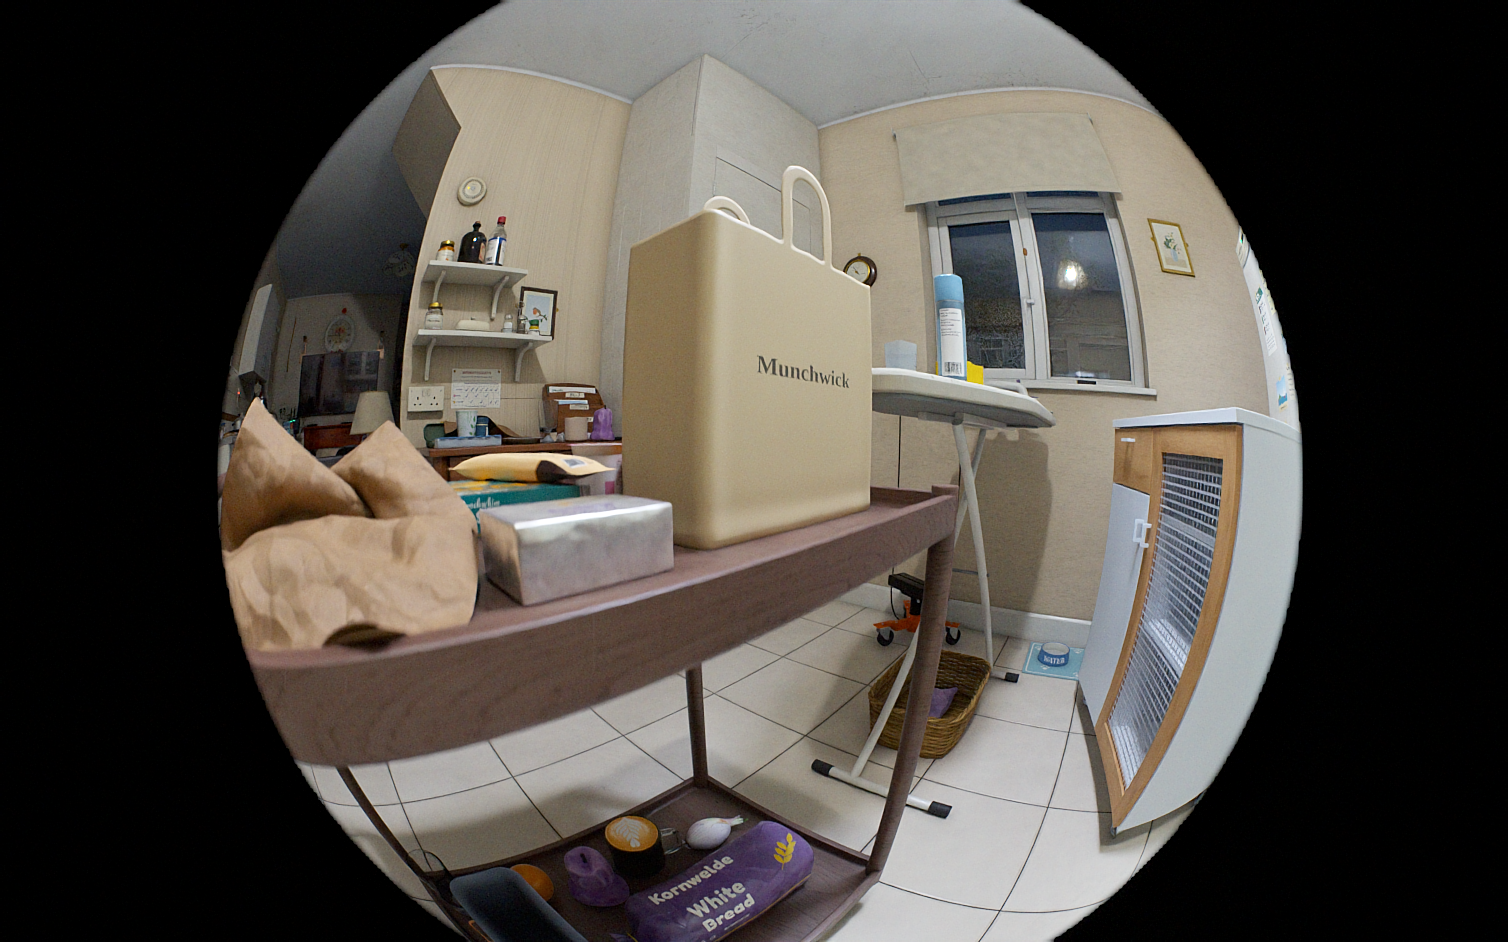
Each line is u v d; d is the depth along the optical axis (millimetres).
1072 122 1116
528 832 653
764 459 353
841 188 2027
